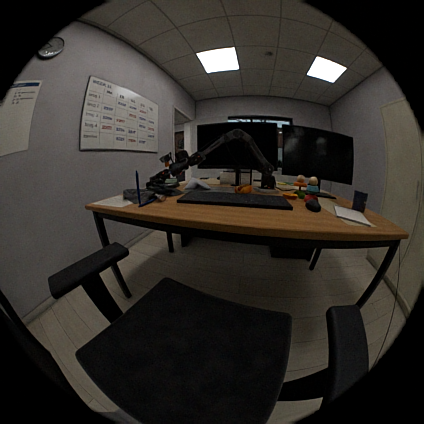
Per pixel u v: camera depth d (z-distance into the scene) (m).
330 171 0.624
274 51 0.835
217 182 1.278
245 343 0.214
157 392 0.083
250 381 0.112
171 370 0.147
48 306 0.387
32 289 0.301
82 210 0.882
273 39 0.603
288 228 0.284
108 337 0.189
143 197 0.597
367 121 0.748
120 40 0.497
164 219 0.383
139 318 0.276
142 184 1.636
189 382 0.121
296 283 0.872
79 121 0.668
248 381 0.113
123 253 0.296
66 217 0.728
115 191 1.238
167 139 2.023
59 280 0.150
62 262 0.655
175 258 1.318
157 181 0.943
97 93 0.701
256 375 0.124
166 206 0.484
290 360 0.314
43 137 0.402
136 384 0.090
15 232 0.261
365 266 0.717
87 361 0.091
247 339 0.224
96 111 0.782
